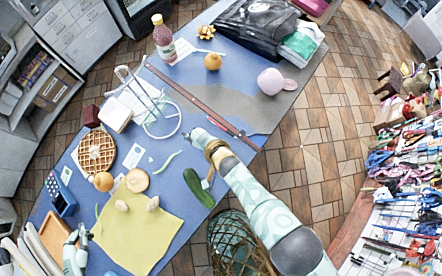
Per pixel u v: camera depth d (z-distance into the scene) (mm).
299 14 666
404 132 1133
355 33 2028
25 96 1082
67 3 929
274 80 600
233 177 329
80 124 1542
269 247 216
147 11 1551
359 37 2015
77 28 1188
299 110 1673
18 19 740
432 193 599
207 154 420
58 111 1462
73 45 1268
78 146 579
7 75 740
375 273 722
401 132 1241
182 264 1305
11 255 284
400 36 2191
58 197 495
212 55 619
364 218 1220
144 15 1555
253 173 1516
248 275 736
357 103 1738
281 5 690
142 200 566
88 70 1673
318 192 1497
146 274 499
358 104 1736
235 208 1442
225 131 629
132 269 503
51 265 423
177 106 643
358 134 1650
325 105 1704
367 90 1793
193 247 1348
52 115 1449
